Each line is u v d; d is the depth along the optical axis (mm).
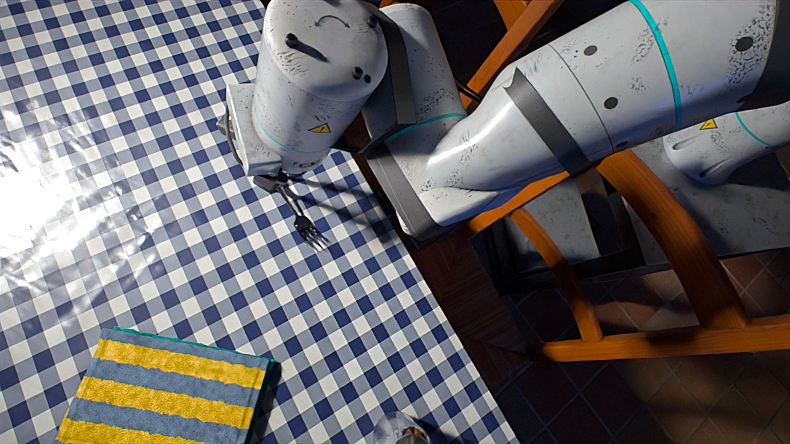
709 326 555
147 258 533
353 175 628
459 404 542
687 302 1544
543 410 1307
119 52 627
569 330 1417
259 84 299
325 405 512
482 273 952
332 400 515
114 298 509
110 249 528
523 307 1415
